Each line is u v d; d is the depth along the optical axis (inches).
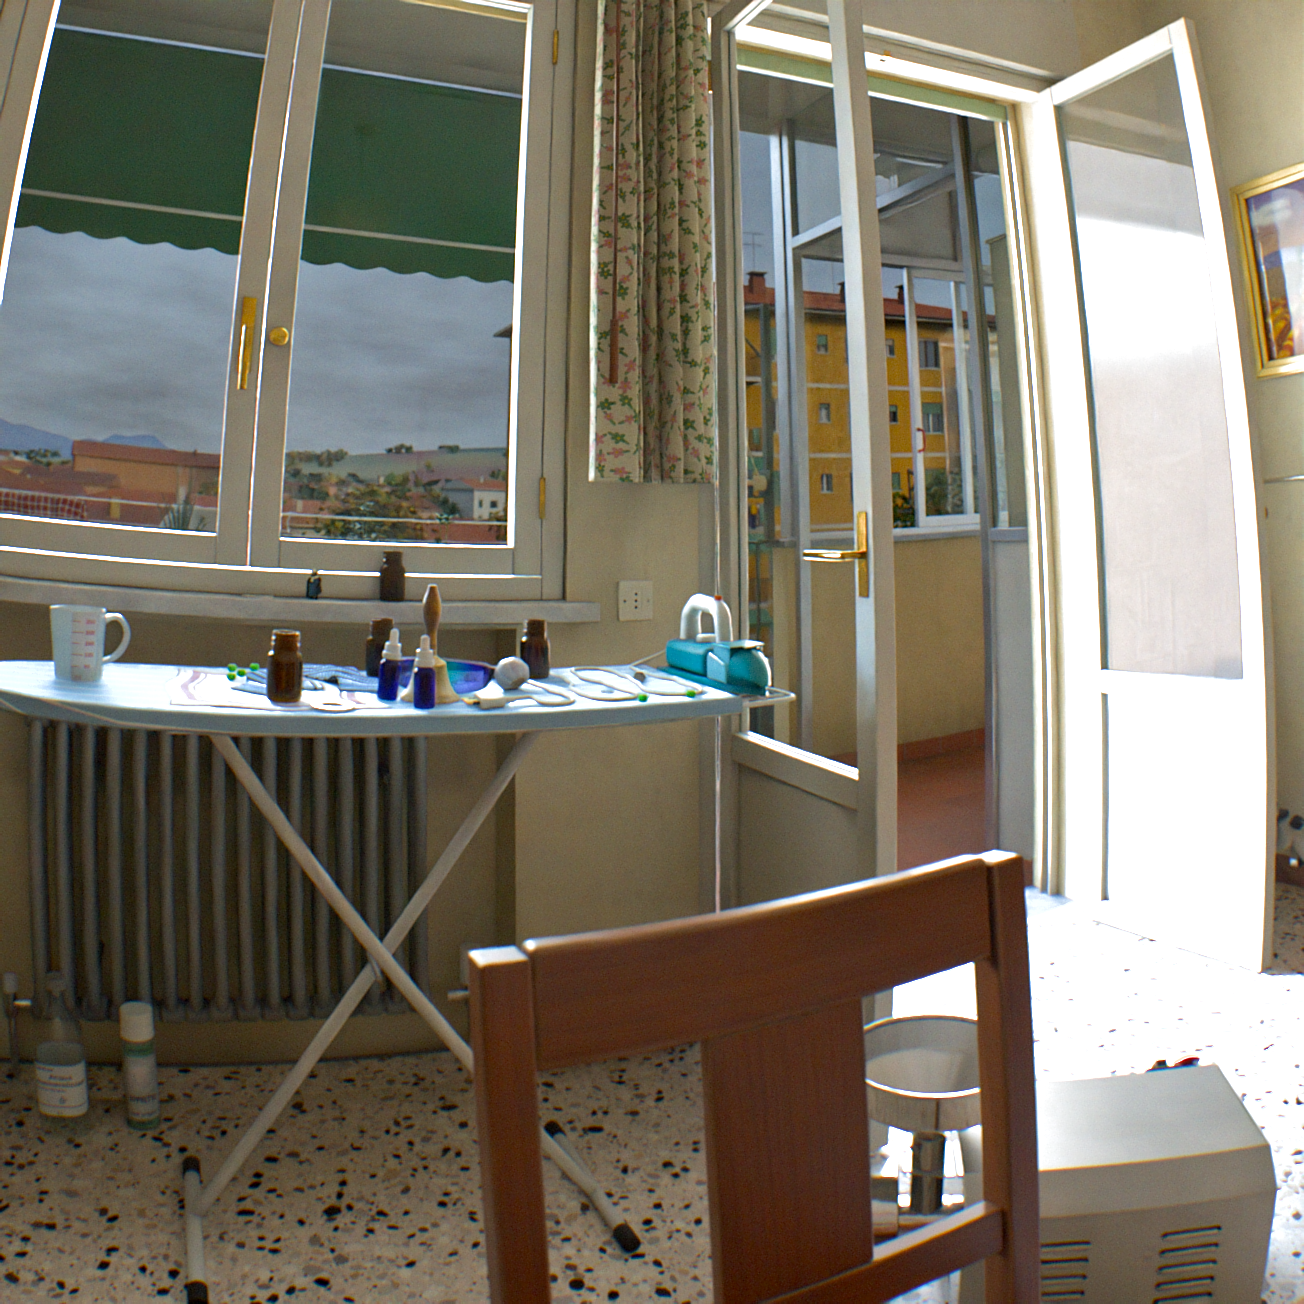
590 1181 44.38
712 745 74.13
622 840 68.54
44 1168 38.93
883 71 110.12
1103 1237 29.47
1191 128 89.54
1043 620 100.73
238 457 67.01
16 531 59.19
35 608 57.79
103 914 56.75
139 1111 45.83
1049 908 86.31
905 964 22.64
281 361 70.26
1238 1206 28.60
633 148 80.25
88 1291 29.75
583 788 68.77
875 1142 48.09
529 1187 16.83
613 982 19.98
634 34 83.23
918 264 186.62
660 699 51.85
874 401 64.07
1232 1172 29.86
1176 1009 61.14
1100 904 81.00
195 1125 47.26
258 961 59.88
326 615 63.99
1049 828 92.04
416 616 66.40
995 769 109.30
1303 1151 39.39
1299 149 98.74
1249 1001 59.72
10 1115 43.25
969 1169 33.37
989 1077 22.33
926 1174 35.73
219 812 58.89
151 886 58.86
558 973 19.65
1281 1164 38.79
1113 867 81.61
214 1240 36.25
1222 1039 55.04
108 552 61.40
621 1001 19.83
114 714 40.24
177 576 62.81
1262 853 67.30
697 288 79.10
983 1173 21.23
